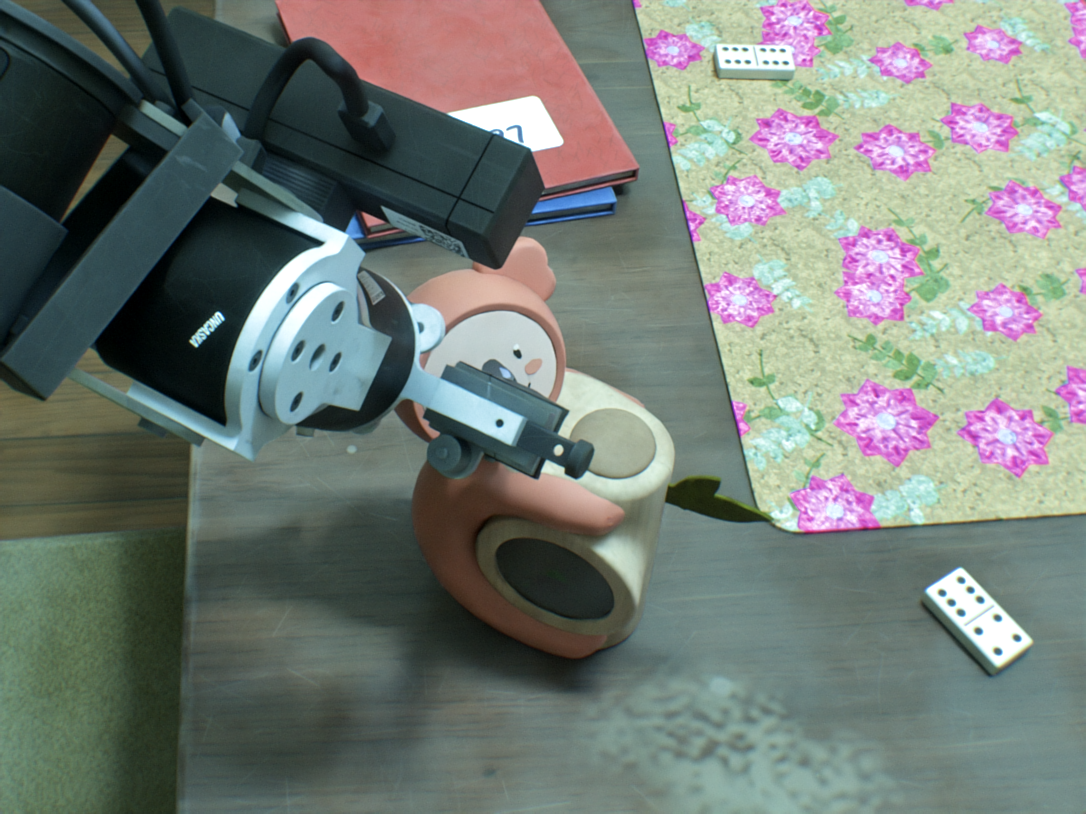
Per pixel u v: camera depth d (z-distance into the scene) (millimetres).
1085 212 894
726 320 823
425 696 666
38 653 988
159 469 1667
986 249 869
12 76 372
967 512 742
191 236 413
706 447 767
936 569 721
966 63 987
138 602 1018
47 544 1047
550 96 917
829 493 747
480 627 691
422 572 710
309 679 670
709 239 865
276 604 695
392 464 753
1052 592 714
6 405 1718
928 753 655
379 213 447
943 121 946
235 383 400
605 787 640
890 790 643
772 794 639
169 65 422
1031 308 838
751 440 768
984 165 919
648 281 845
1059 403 792
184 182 407
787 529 731
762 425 775
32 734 948
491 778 641
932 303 838
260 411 415
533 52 945
